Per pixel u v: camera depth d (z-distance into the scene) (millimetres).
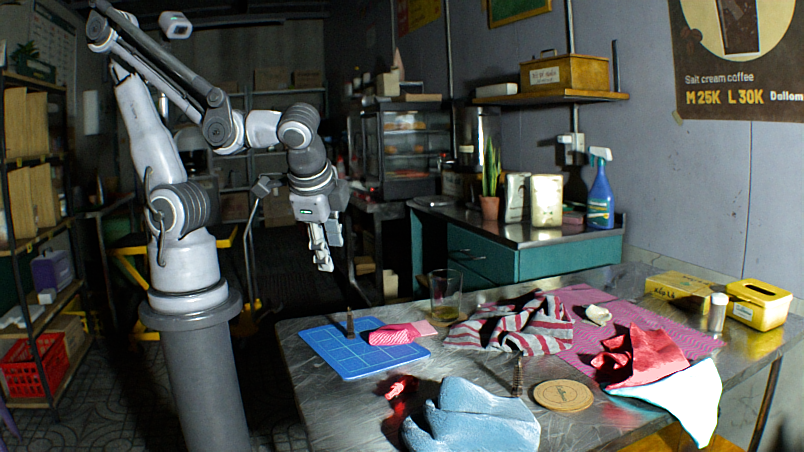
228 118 605
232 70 6200
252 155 6059
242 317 2825
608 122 1633
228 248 5101
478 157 2169
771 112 979
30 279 2187
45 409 1786
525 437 588
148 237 859
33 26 2215
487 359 853
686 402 615
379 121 2384
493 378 782
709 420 635
